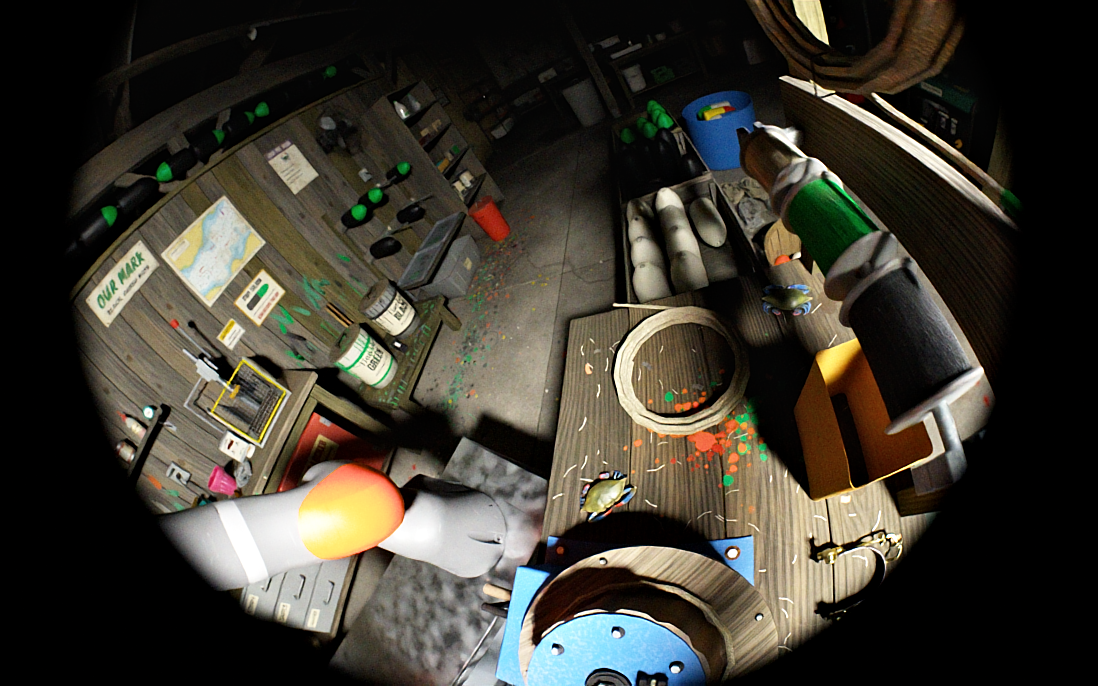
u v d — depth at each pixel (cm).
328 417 154.2
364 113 255.3
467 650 28.1
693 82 390.8
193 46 81.0
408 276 253.8
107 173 60.3
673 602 16.8
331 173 222.7
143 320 73.9
